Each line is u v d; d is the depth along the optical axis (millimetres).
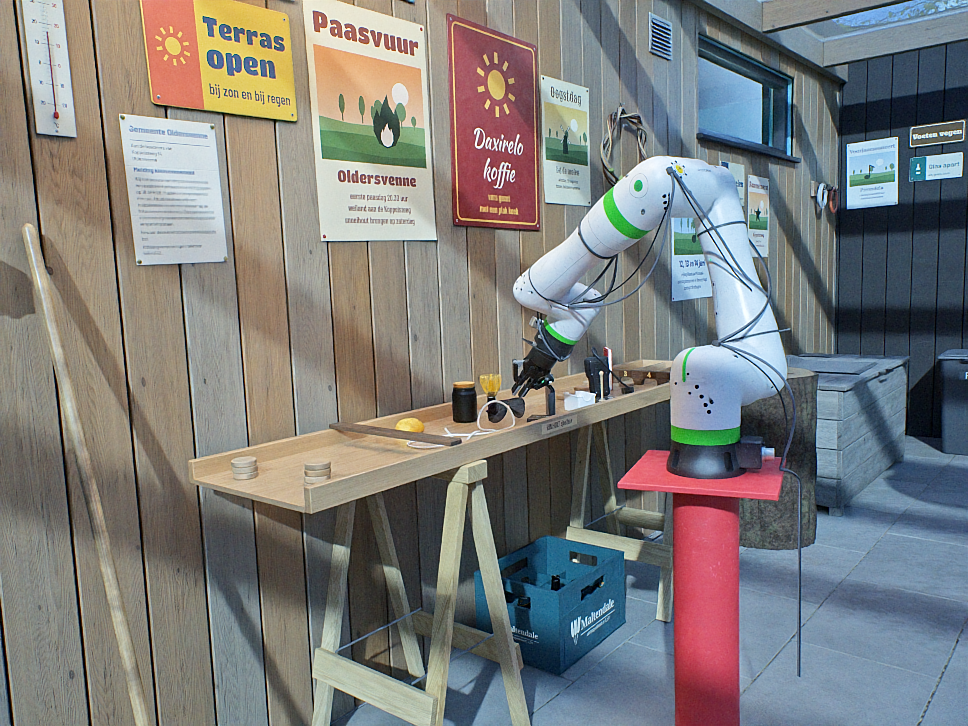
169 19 1630
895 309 5130
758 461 1537
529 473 2704
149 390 1640
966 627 2479
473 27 2359
